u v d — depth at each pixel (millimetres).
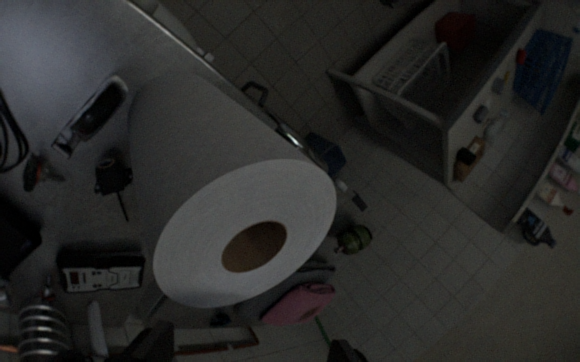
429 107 1590
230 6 902
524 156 1136
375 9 1251
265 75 1263
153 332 95
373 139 1773
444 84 1414
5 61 114
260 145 124
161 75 237
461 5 1272
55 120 193
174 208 105
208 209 113
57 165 224
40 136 190
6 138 159
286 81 1355
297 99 1486
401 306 1348
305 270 691
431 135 1534
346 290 1561
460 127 944
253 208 129
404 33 1239
